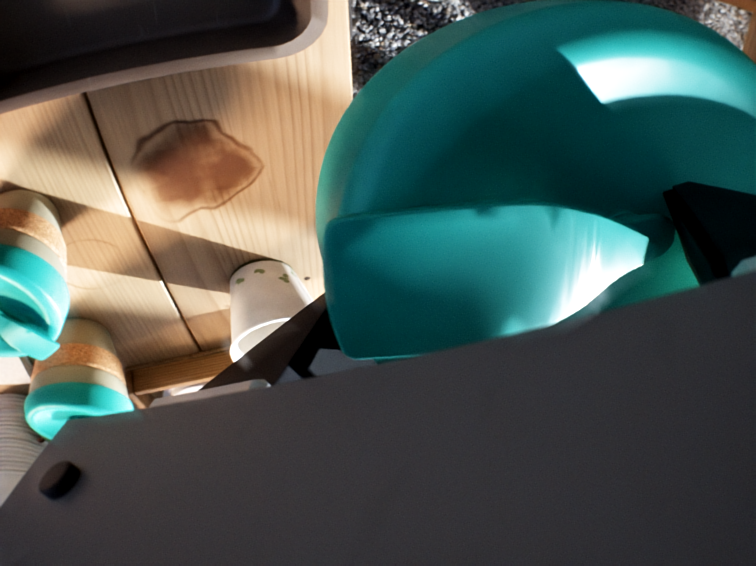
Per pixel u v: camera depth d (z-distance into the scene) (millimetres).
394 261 63
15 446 422
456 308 67
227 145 343
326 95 336
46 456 58
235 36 257
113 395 366
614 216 81
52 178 312
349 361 94
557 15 55
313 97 334
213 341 505
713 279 58
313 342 90
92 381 362
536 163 72
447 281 65
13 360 410
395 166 62
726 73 62
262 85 315
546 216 64
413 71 61
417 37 1128
